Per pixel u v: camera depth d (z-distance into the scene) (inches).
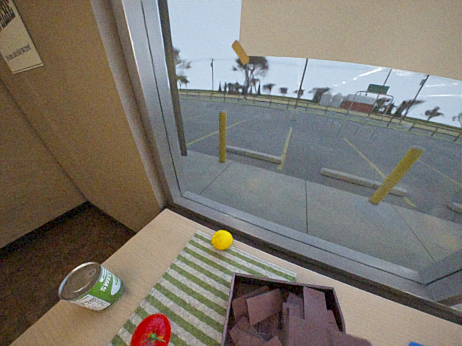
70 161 37.89
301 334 2.57
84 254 42.73
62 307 10.53
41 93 22.89
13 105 33.23
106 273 10.72
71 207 53.59
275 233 22.24
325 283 14.24
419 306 14.63
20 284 32.88
